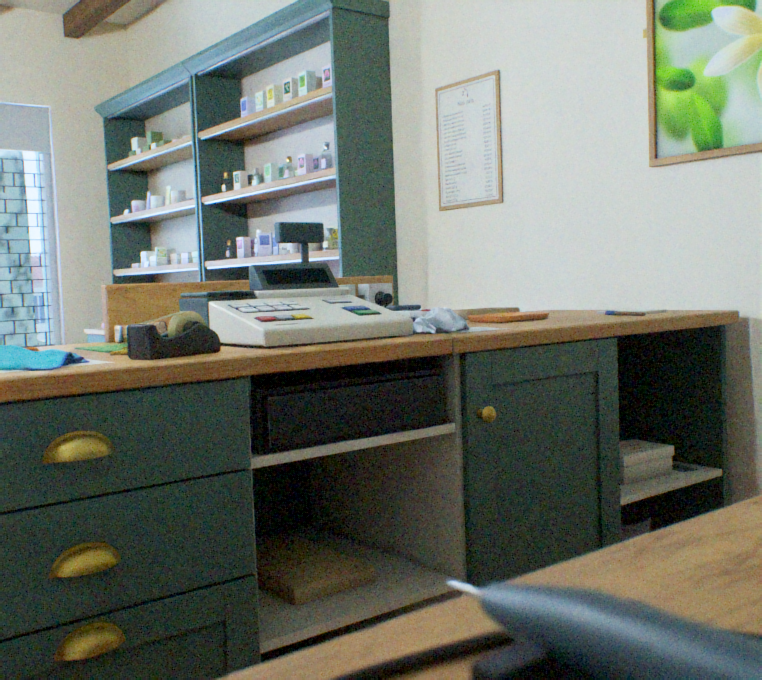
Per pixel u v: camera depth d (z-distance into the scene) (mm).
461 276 3205
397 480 1898
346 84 3323
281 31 3566
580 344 1928
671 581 364
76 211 5345
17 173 5224
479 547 1753
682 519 2437
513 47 2928
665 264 2518
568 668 206
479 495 1750
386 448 1922
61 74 5270
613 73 2617
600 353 1971
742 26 2280
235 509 1414
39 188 5340
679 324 2136
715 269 2394
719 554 396
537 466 1864
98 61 5405
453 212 3216
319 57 3801
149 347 1373
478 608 342
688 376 2392
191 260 4643
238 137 4255
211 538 1389
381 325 1674
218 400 1391
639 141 2560
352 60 3337
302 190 3865
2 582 1197
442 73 3213
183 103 4876
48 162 5282
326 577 1695
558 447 1904
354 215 3361
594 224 2710
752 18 2257
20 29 5120
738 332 2353
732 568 377
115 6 4747
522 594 223
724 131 2340
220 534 1399
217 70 4166
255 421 1476
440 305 3308
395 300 3495
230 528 1409
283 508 2144
